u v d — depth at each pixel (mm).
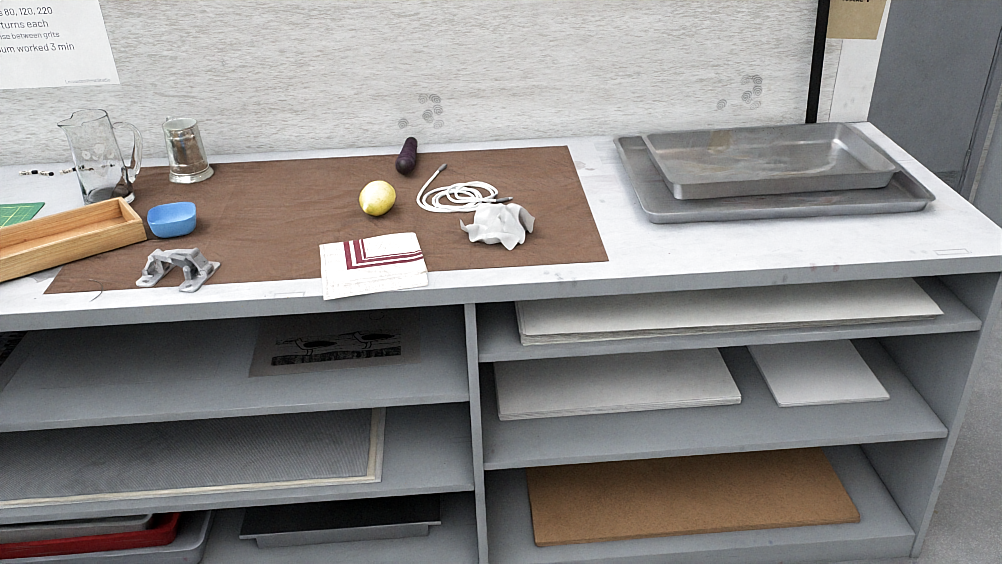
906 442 2181
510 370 2184
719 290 1904
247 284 1682
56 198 2048
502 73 2209
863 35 2229
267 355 1957
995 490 2392
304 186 2070
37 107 2164
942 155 3714
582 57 2204
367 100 2219
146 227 1902
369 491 1946
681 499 2257
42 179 2148
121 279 1707
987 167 3726
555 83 2234
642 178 2058
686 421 2033
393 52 2160
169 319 1643
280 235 1854
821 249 1748
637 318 1815
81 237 1757
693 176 2051
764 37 2213
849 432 1987
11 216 1962
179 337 2028
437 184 2062
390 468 2006
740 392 2122
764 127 2189
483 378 2195
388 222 1895
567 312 1841
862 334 1821
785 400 2075
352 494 1946
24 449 2077
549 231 1840
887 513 2223
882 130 3632
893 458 2253
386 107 2232
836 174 1931
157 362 1944
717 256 1733
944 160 3728
